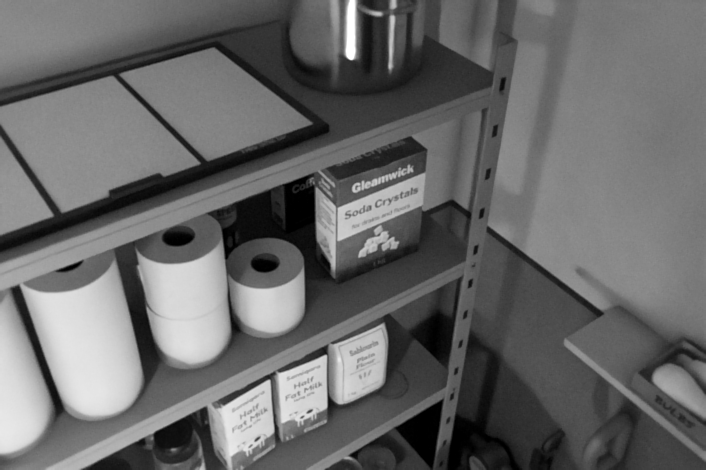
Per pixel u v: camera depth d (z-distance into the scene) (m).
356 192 1.090
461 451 2.130
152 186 0.815
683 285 1.271
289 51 1.011
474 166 1.626
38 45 0.999
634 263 1.344
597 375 1.533
